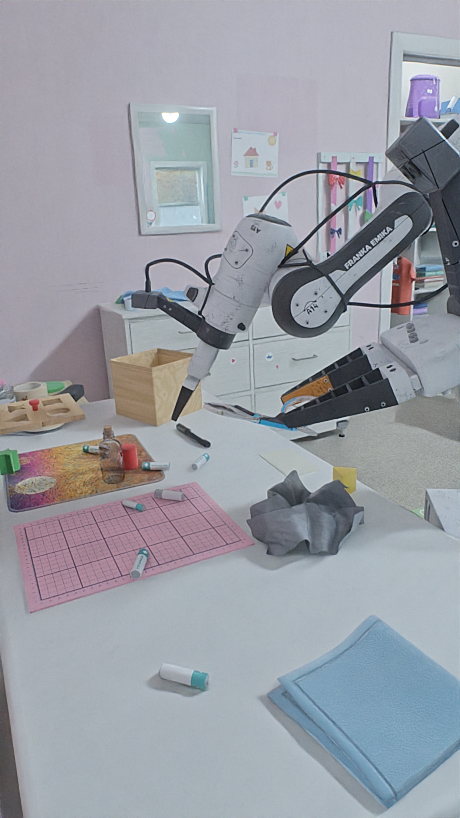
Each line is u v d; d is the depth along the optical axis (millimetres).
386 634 553
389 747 453
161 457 1067
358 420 3315
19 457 1092
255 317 2620
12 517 868
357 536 772
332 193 3100
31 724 502
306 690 510
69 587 687
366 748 452
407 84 4023
